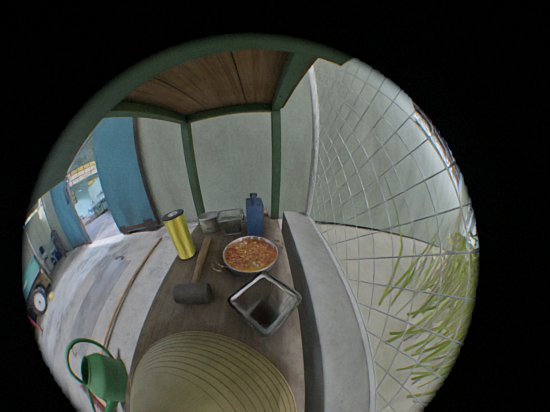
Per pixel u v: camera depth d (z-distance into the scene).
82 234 1.061
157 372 0.128
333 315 0.262
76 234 1.042
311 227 0.550
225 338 0.272
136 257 0.817
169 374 0.129
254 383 0.166
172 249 0.850
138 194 0.822
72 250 1.429
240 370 0.185
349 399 0.108
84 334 0.277
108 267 0.737
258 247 0.465
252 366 0.204
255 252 0.446
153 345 0.241
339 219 1.021
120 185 0.717
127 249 0.922
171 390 0.099
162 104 0.141
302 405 0.145
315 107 0.244
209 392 0.120
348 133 0.478
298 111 0.455
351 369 0.159
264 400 0.138
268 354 0.244
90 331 0.317
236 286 0.386
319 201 0.936
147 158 0.668
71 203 0.583
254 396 0.140
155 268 0.718
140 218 0.998
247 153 0.729
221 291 0.375
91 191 3.336
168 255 0.804
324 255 0.414
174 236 0.404
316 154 0.412
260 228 0.549
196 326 0.296
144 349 0.229
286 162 0.756
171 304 0.341
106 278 0.640
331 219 1.034
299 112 0.460
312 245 0.455
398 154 0.378
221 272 0.428
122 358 0.297
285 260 0.455
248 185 0.903
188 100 0.177
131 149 0.513
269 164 0.779
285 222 0.636
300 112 0.459
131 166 0.623
